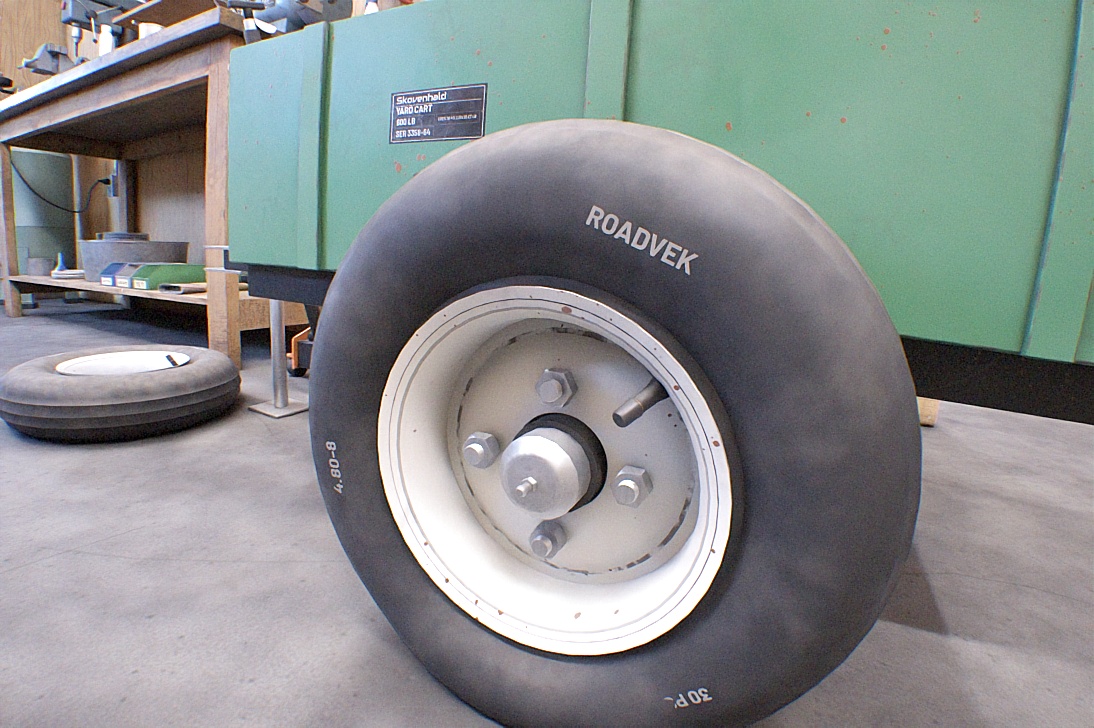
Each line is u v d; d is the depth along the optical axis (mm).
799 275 223
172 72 1219
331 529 574
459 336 317
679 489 312
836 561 231
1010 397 308
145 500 584
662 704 281
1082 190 253
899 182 300
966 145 279
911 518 239
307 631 406
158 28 1288
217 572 467
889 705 351
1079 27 239
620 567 341
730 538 263
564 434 316
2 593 387
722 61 329
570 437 316
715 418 255
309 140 483
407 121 439
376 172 463
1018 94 262
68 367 828
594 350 318
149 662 344
